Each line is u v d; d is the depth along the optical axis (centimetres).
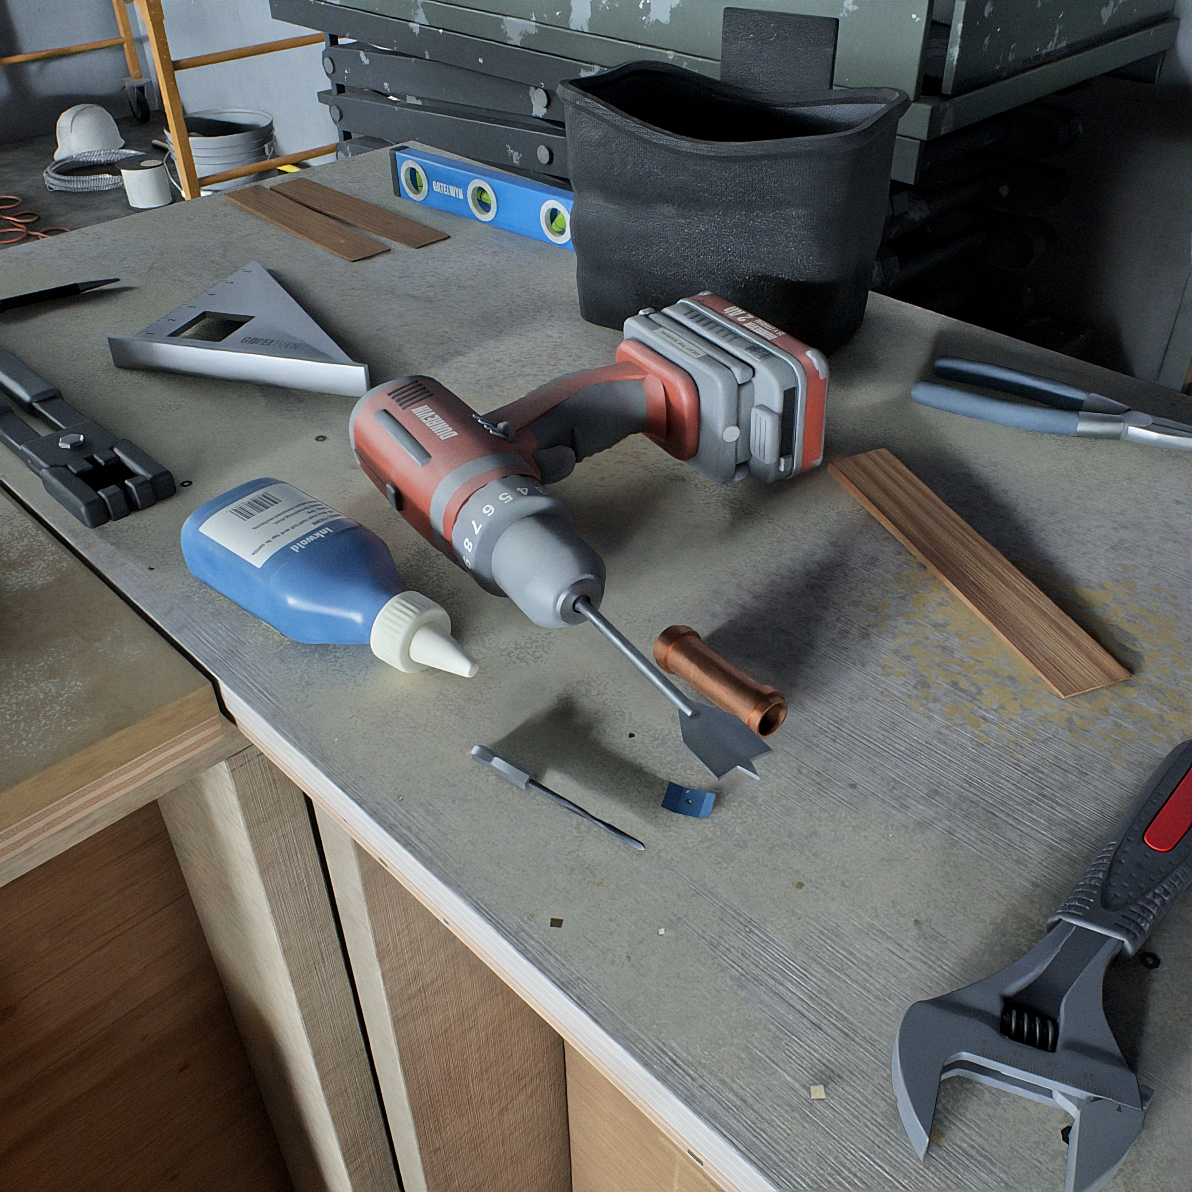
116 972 77.9
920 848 43.1
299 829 63.7
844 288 72.2
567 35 192.0
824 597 55.4
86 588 56.8
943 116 154.0
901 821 44.2
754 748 43.5
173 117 295.1
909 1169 33.6
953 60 150.7
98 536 60.4
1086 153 218.6
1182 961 39.1
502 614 54.7
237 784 59.0
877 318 80.7
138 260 91.4
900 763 46.6
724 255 70.8
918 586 56.0
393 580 51.9
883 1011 37.7
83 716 49.5
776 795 45.3
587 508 61.9
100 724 49.1
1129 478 63.6
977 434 67.6
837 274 70.3
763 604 55.0
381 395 60.5
